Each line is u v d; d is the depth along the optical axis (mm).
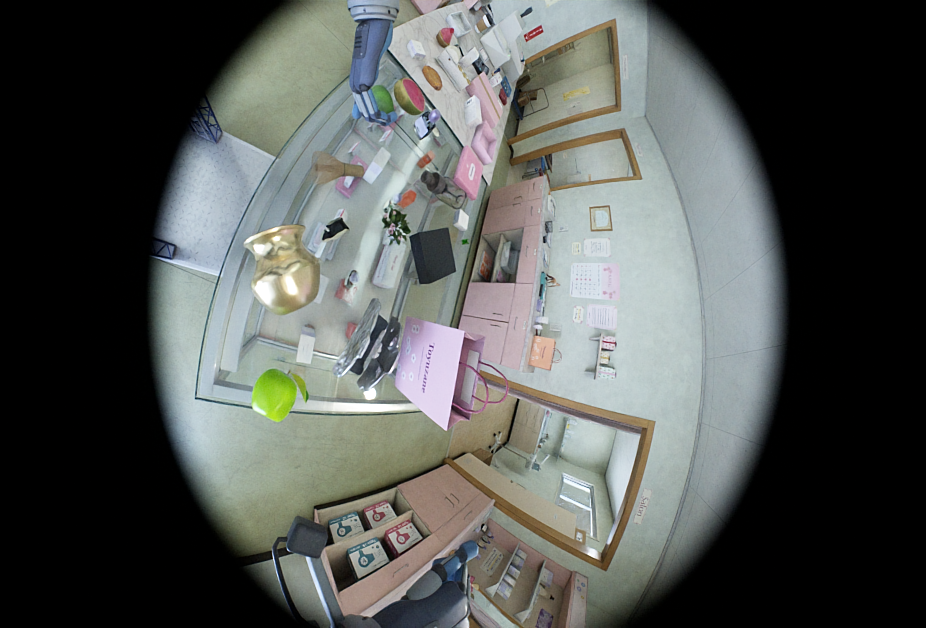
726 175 414
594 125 1846
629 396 1045
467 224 589
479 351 380
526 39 1186
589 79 2121
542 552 947
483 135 668
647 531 572
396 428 1390
